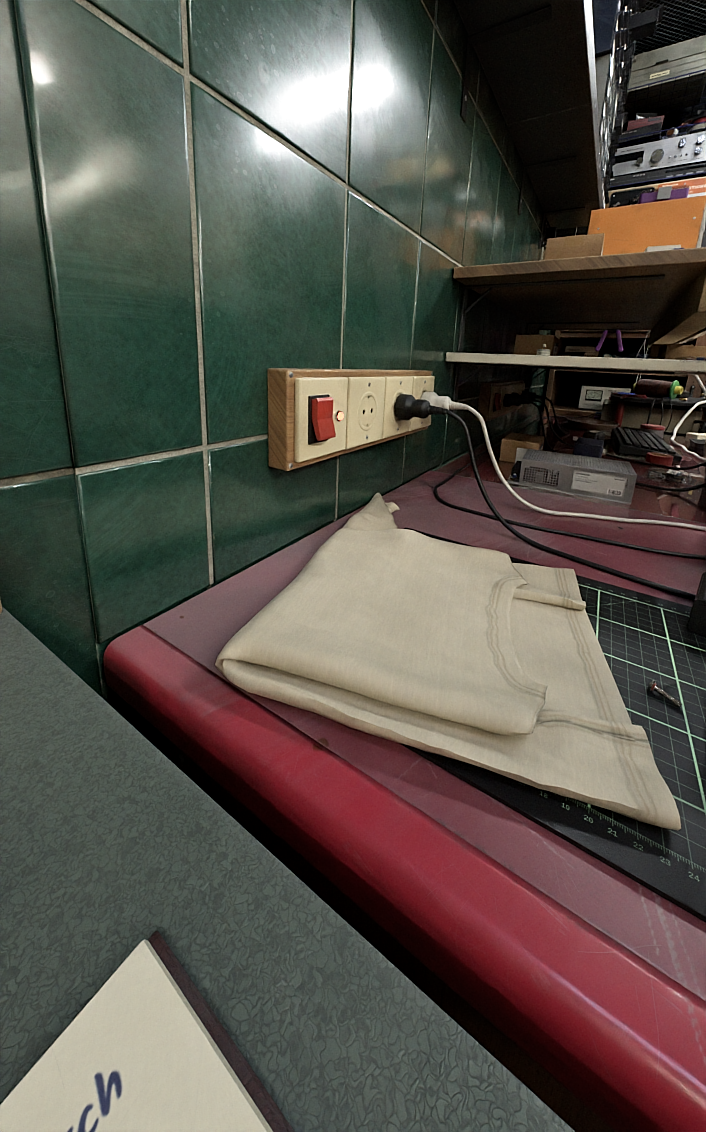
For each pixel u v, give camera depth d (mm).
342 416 440
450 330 783
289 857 266
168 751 362
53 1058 80
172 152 277
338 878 185
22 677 184
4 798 135
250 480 390
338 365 484
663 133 1868
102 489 273
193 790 140
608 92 1032
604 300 896
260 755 215
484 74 724
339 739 226
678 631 330
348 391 452
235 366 352
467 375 921
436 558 412
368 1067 87
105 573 284
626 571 432
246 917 109
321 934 107
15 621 221
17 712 167
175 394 308
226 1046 88
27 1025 90
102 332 257
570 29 616
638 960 146
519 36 634
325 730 231
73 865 118
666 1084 122
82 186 236
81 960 100
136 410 284
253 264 351
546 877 169
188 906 111
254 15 314
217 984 97
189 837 127
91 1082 78
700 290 591
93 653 290
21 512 239
